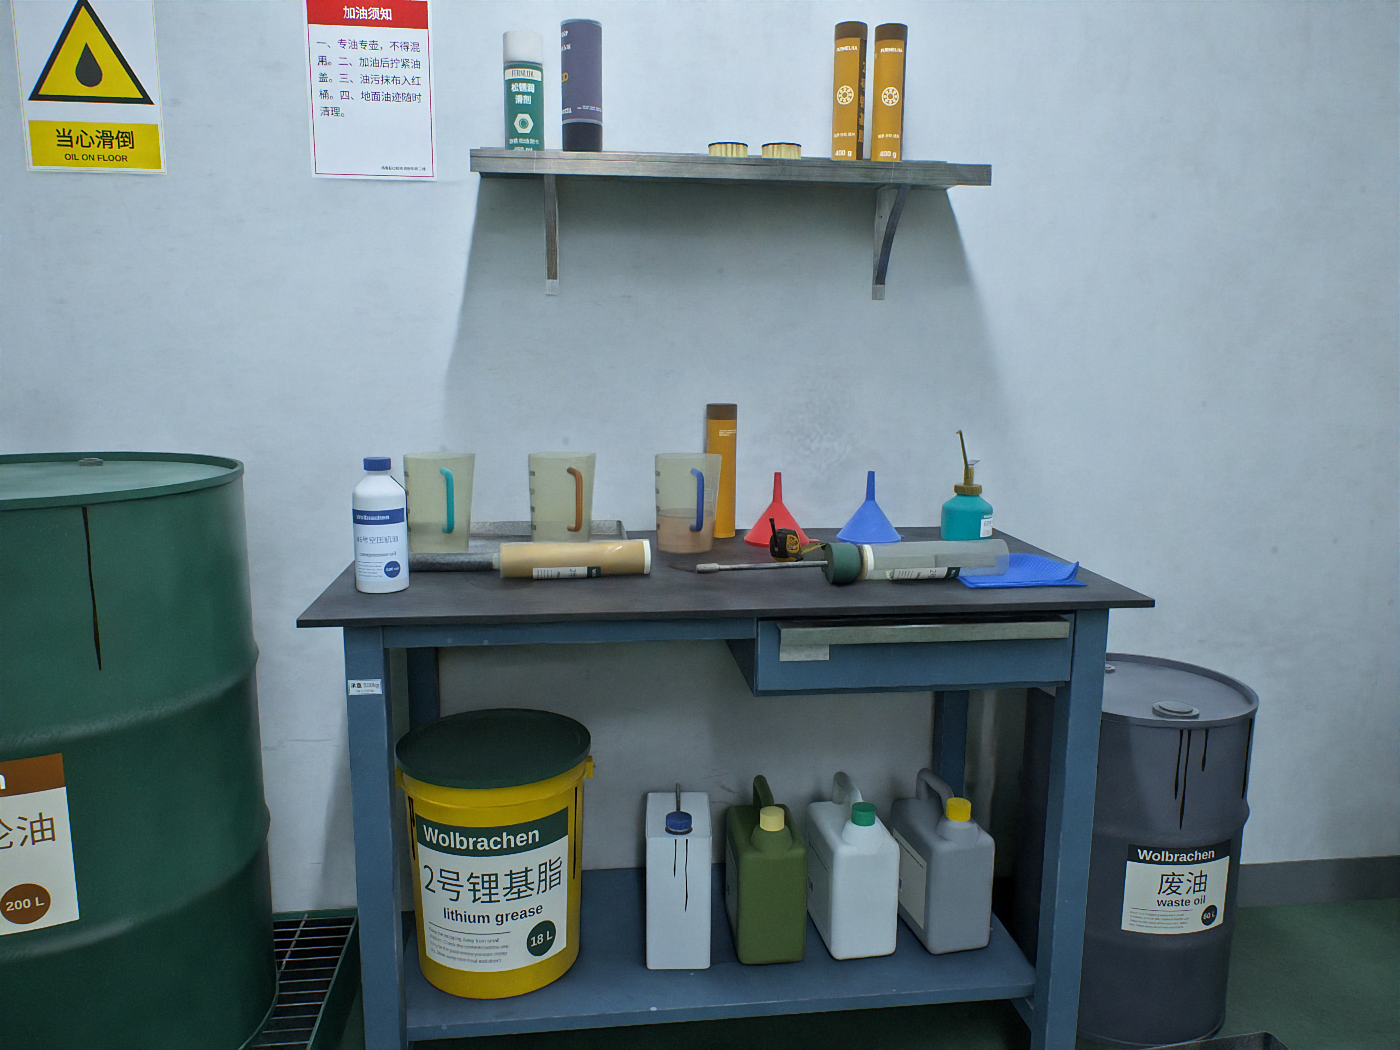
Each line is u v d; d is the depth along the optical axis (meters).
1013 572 1.614
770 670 1.456
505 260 1.866
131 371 1.821
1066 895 1.573
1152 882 1.762
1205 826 1.749
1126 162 1.972
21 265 1.771
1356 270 2.066
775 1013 1.649
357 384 1.871
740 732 2.076
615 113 1.845
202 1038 1.519
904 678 1.482
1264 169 2.007
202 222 1.794
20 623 1.284
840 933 1.737
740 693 2.062
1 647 1.279
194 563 1.444
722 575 1.601
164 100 1.754
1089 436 2.058
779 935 1.725
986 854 1.752
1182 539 2.120
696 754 2.072
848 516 2.026
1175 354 2.050
